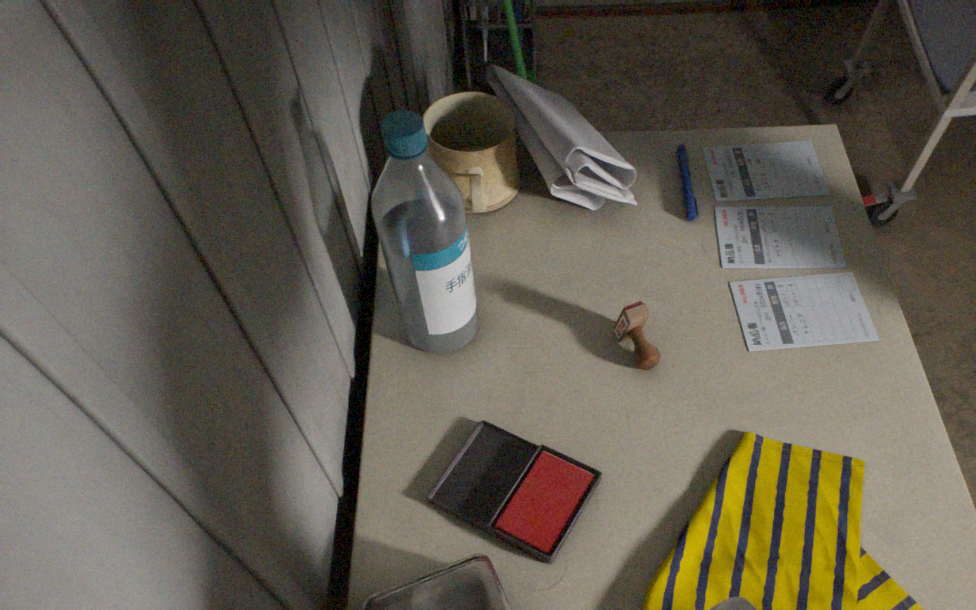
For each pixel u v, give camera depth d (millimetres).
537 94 877
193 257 414
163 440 364
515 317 801
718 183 904
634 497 692
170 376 381
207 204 436
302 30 655
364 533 672
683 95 2185
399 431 727
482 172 830
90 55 327
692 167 920
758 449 712
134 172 357
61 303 297
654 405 744
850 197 893
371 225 915
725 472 695
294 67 620
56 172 301
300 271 612
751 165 920
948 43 1737
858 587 648
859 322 796
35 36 303
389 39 1117
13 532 265
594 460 712
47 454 284
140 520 347
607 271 835
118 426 325
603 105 2162
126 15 368
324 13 723
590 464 710
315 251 659
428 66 1621
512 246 853
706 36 2326
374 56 988
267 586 501
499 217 876
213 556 424
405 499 690
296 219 595
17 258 275
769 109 2154
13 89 286
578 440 723
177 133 404
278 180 555
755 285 823
